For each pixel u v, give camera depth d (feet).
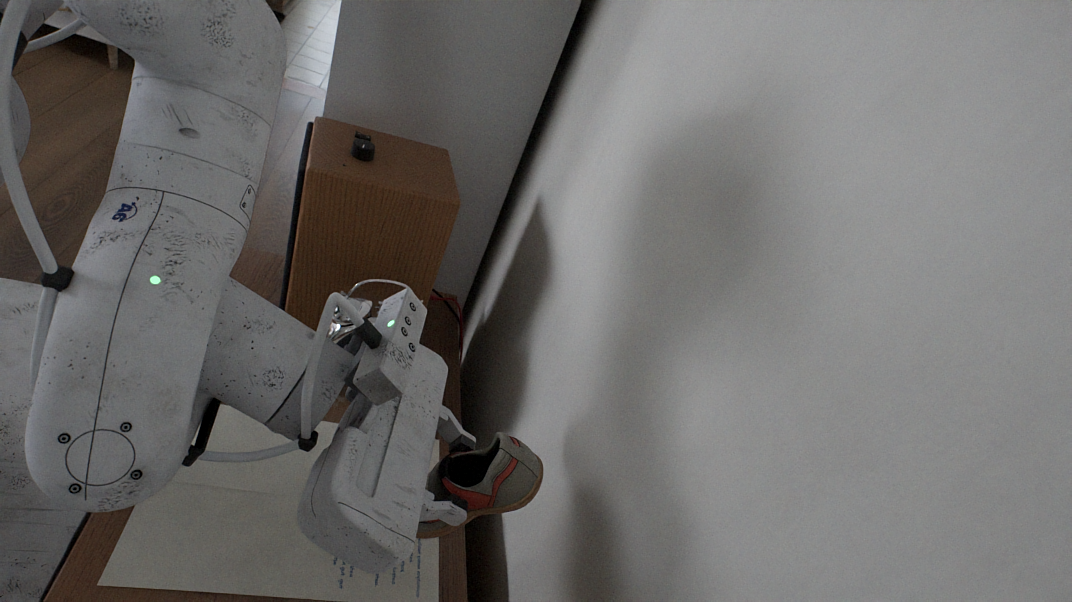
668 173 1.546
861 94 0.967
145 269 1.018
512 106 2.735
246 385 1.214
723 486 1.087
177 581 1.622
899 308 0.819
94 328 0.963
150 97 1.113
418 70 2.589
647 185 1.648
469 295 3.671
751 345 1.097
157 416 1.009
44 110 6.576
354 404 1.442
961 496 0.691
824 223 0.985
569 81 2.587
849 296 0.905
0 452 1.803
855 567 0.799
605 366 1.662
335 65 2.541
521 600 1.876
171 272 1.042
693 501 1.161
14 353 2.072
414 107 2.694
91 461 0.965
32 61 7.278
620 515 1.413
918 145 0.845
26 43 1.348
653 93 1.736
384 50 2.521
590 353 1.777
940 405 0.736
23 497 1.730
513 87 2.678
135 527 1.689
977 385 0.700
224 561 1.706
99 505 0.992
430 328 2.877
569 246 2.147
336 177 2.054
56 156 6.033
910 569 0.729
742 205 1.212
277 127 8.292
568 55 2.690
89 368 0.959
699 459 1.172
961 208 0.765
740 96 1.301
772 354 1.039
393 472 1.321
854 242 0.917
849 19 1.030
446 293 3.151
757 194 1.173
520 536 2.002
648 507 1.307
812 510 0.886
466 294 3.426
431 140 2.804
